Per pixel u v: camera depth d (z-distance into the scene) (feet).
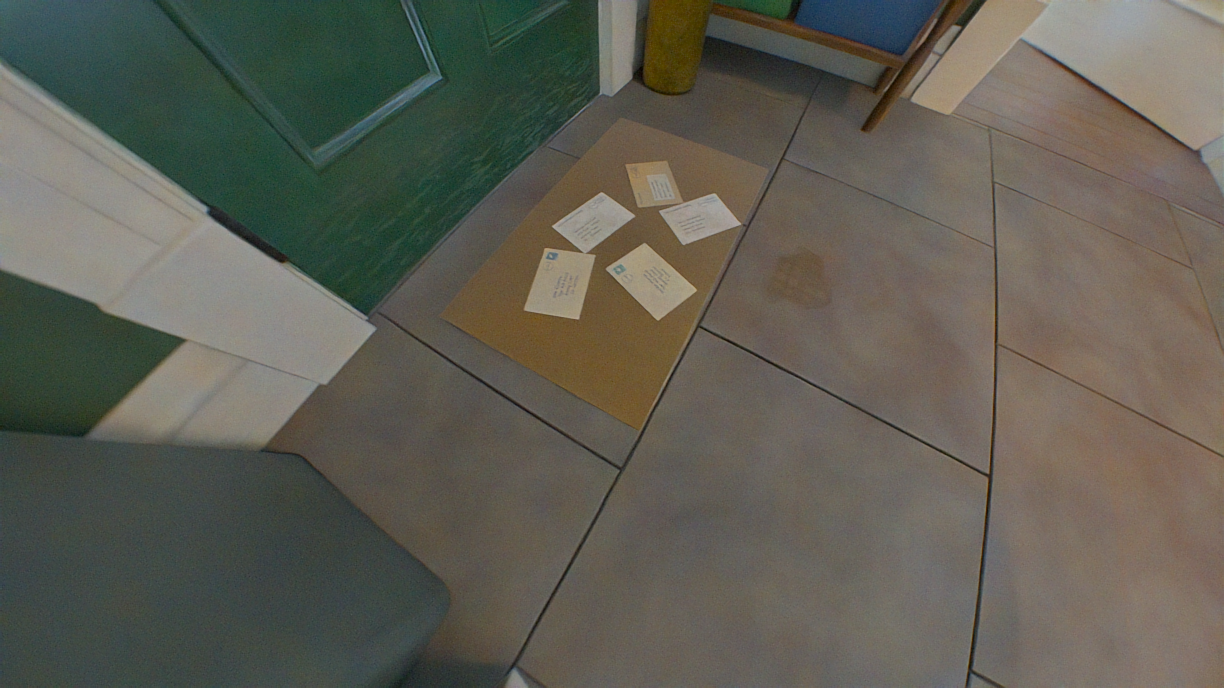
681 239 2.206
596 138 2.724
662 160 2.571
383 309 1.995
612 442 1.670
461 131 1.907
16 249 0.693
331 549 1.131
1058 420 1.710
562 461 1.629
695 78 3.013
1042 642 1.271
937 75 2.848
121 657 0.500
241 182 1.126
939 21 2.043
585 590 1.393
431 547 1.453
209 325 1.154
